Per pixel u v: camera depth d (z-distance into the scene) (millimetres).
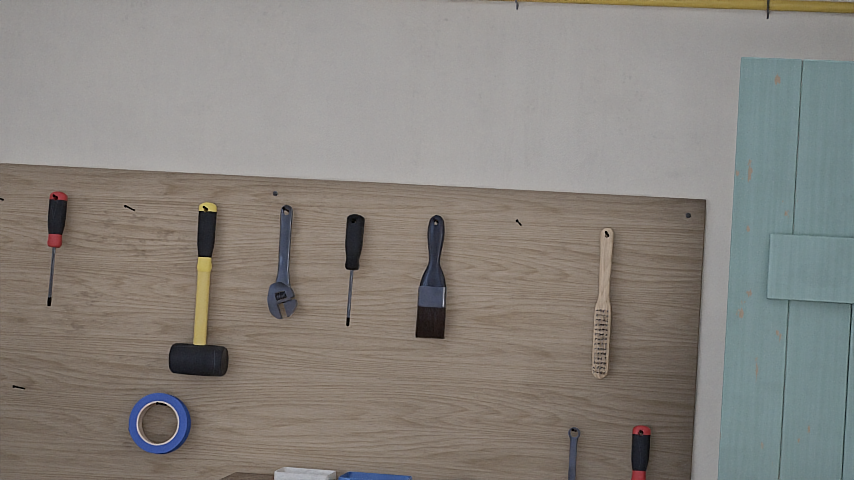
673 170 3807
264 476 3897
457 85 3876
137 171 3970
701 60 3796
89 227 3988
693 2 3777
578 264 3823
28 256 4011
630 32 3818
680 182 3805
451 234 3864
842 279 3232
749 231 3272
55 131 4015
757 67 3267
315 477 3807
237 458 3941
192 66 3965
